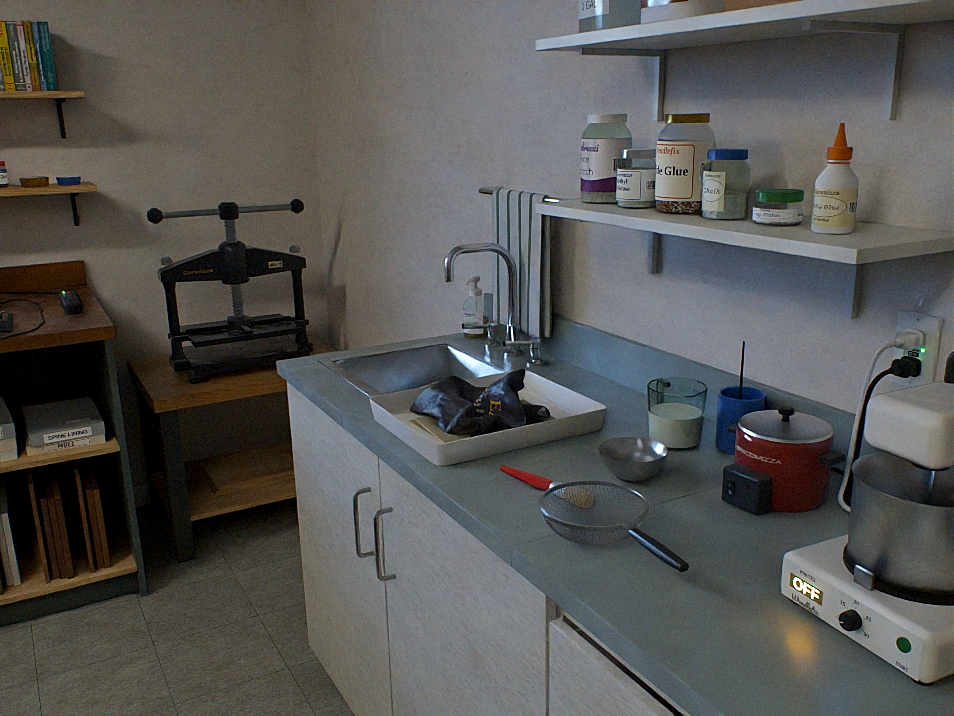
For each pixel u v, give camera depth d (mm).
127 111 3087
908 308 1293
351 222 3236
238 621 2642
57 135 2997
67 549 2668
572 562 1147
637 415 1693
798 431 1269
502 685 1328
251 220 3391
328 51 3176
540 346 2031
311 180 3471
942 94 1198
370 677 1906
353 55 2979
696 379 1672
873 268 1335
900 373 1276
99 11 2972
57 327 2497
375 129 2911
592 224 1941
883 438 934
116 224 3156
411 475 1467
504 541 1207
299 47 3327
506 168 2223
